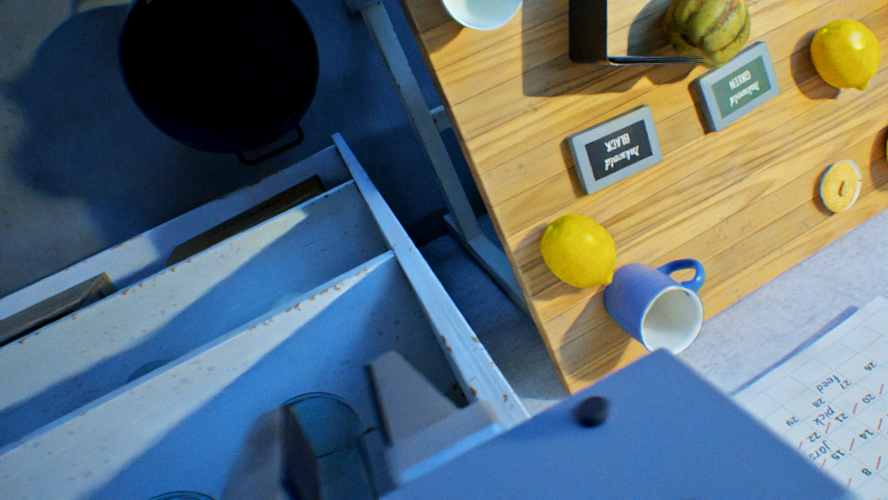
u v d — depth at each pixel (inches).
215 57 49.38
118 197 49.81
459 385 24.77
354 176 36.41
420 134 48.20
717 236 32.50
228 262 34.28
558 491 3.67
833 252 34.74
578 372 31.29
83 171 48.61
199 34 48.67
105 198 49.51
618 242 30.51
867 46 29.72
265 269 35.03
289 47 51.08
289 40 50.97
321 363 22.64
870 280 31.50
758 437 3.56
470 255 53.20
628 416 4.06
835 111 33.51
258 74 50.70
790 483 3.22
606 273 27.55
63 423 20.16
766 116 32.00
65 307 40.08
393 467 4.59
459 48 25.94
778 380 27.32
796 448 3.45
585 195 29.36
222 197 47.41
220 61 49.56
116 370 33.44
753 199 32.82
